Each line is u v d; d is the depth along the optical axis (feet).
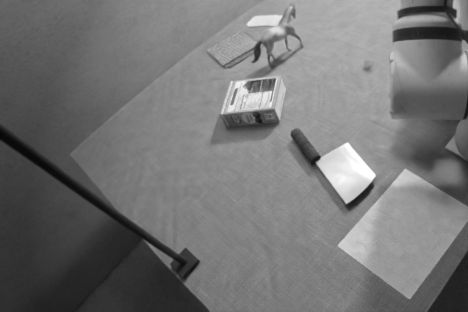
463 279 5.103
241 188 3.109
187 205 3.080
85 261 5.144
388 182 2.992
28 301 4.599
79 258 5.025
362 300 2.531
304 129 3.374
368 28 4.097
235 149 3.342
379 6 4.328
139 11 3.928
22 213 3.983
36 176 3.923
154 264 5.688
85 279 5.299
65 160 4.142
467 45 2.799
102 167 3.442
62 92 3.703
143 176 3.309
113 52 3.951
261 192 3.067
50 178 4.085
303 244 2.788
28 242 4.220
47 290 4.790
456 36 2.257
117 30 3.844
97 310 5.361
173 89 3.924
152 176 3.295
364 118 3.369
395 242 2.722
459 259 2.608
